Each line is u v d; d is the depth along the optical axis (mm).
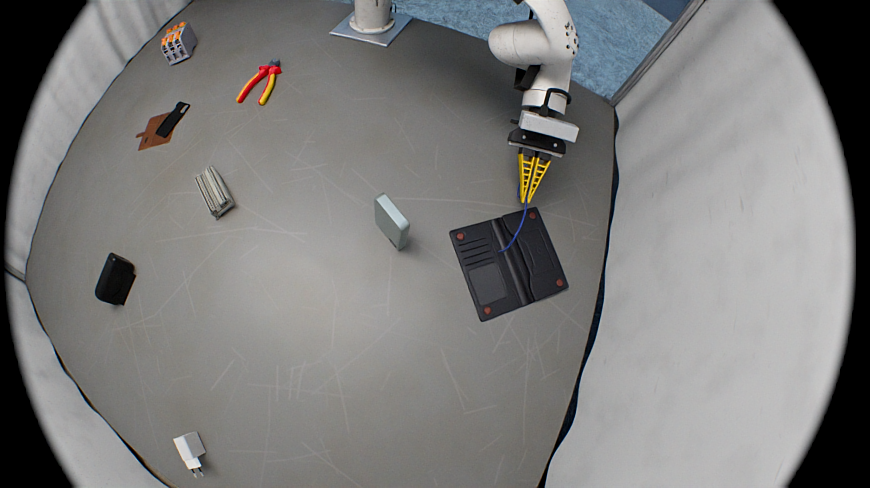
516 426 492
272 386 455
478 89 690
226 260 500
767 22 141
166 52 552
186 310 462
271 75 607
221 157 553
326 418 455
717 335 272
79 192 464
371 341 503
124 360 403
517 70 476
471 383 505
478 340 527
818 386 76
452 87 680
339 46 680
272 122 591
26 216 312
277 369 465
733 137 301
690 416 257
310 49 667
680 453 245
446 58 710
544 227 592
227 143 563
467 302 543
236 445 412
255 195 542
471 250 566
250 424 429
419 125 633
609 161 692
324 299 510
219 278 489
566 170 658
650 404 335
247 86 593
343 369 483
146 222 488
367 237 550
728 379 222
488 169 625
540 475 468
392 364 497
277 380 460
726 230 299
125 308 433
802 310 143
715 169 337
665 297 404
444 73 691
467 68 708
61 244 416
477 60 724
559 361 535
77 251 428
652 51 541
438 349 514
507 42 392
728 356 238
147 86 580
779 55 151
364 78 654
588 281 589
